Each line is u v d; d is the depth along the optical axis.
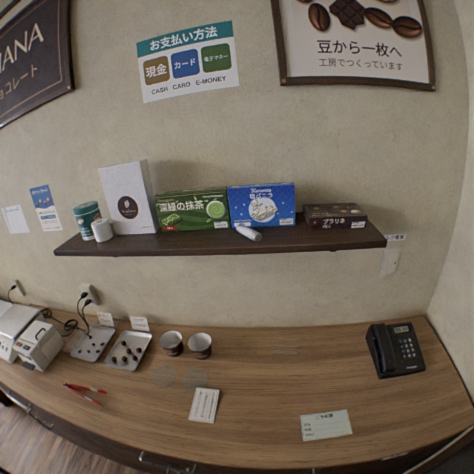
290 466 0.456
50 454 0.886
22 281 1.117
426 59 0.473
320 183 0.697
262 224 0.659
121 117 0.677
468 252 0.605
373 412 0.550
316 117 0.618
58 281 1.045
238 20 0.525
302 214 0.717
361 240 0.530
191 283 0.916
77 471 0.835
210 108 0.643
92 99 0.657
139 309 1.026
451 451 0.419
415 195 0.665
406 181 0.652
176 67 0.598
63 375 0.745
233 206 0.647
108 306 1.054
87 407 0.629
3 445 0.768
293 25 0.504
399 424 0.486
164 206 0.672
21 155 0.769
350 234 0.564
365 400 0.595
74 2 0.497
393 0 0.412
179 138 0.690
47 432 1.043
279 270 0.842
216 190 0.634
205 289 0.920
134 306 1.022
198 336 0.886
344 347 0.807
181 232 0.688
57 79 0.616
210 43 0.561
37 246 0.967
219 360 0.832
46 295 1.120
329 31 0.497
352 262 0.795
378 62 0.511
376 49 0.495
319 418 0.576
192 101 0.639
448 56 0.457
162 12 0.525
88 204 0.708
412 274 0.786
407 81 0.509
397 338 0.727
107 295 1.020
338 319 0.912
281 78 0.565
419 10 0.403
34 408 0.710
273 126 0.645
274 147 0.670
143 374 0.781
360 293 0.846
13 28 0.507
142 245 0.633
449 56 0.455
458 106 0.518
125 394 0.696
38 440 0.955
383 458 0.445
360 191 0.689
